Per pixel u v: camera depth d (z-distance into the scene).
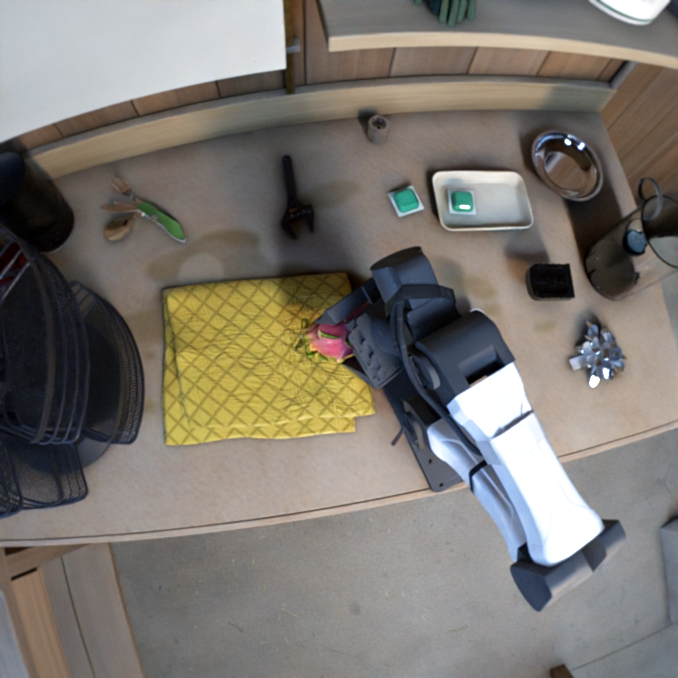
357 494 0.758
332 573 1.591
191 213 0.816
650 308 0.826
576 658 1.559
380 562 1.602
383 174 0.840
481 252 0.825
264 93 0.760
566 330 0.811
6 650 0.680
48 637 0.842
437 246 0.823
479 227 0.824
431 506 1.637
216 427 0.760
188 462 0.755
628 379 0.803
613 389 0.799
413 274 0.483
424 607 1.582
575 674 1.547
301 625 1.557
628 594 1.603
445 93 0.809
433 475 0.756
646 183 1.333
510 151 0.861
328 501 0.755
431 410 0.635
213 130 0.815
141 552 1.572
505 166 0.855
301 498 0.754
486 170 0.851
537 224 0.839
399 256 0.516
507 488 0.454
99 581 1.313
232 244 0.810
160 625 1.533
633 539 1.638
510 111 0.876
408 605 1.581
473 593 1.594
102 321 0.783
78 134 0.739
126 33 0.325
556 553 0.399
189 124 0.780
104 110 0.707
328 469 0.762
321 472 0.761
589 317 0.817
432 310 0.496
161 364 0.776
